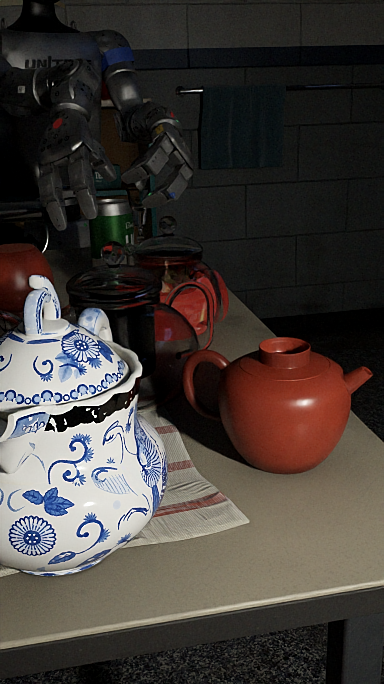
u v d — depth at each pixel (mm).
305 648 1322
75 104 1020
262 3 2588
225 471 503
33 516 345
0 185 2402
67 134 991
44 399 348
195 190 2758
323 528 434
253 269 2914
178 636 368
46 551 351
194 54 2594
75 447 354
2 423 351
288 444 468
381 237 2982
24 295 834
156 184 2720
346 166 2849
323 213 2895
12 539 348
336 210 2902
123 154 2643
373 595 385
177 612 367
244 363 498
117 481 363
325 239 2934
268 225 2864
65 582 392
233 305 902
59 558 356
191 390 528
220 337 784
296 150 2787
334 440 483
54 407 339
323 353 2820
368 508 453
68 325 378
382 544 416
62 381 352
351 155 2839
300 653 1311
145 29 2533
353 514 447
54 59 1299
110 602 376
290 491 475
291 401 459
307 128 2767
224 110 2590
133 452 380
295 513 450
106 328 467
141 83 2590
